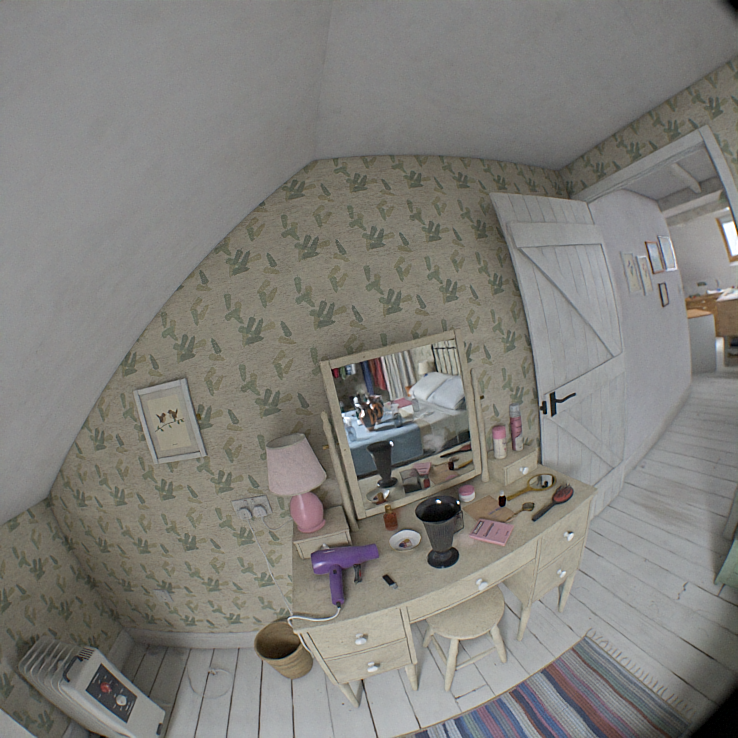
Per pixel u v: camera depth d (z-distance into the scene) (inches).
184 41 9.74
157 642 33.28
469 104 29.25
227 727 16.63
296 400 39.56
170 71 11.22
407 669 22.34
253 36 12.88
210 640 35.22
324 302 40.31
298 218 40.01
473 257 43.79
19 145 6.58
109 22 5.15
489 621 22.36
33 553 23.10
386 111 30.83
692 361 70.98
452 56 20.31
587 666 13.68
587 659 14.83
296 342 39.70
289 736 16.10
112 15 4.89
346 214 40.98
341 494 36.71
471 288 43.56
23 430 20.27
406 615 21.80
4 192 7.54
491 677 20.64
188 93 14.10
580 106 24.98
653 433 53.43
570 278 42.53
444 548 25.21
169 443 36.47
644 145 24.32
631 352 51.27
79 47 5.16
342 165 41.08
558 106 26.45
